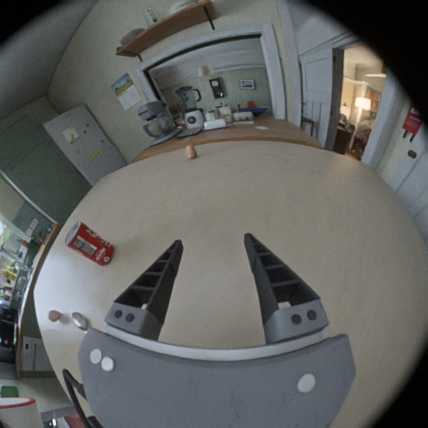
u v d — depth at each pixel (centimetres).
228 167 32.8
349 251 10.1
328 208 15.5
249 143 38.8
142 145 122.5
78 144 85.4
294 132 37.1
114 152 131.3
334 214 14.3
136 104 75.7
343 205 13.7
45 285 40.1
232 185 28.0
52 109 55.6
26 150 38.8
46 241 85.0
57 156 72.3
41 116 47.8
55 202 84.9
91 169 110.4
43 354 48.4
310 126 102.1
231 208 24.5
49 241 83.2
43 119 53.2
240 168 30.9
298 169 23.6
